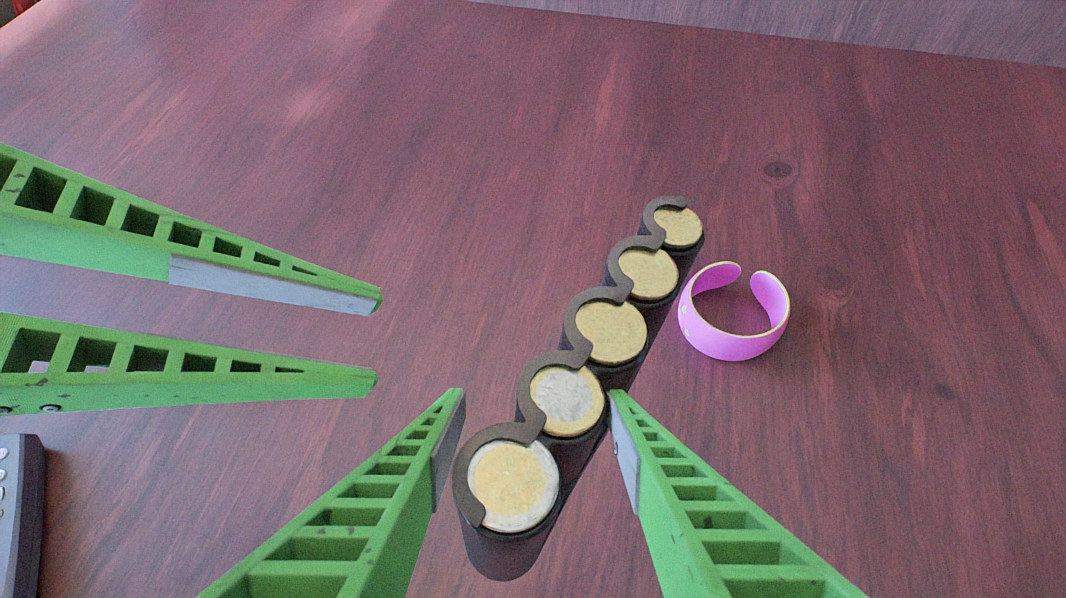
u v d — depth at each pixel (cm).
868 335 39.8
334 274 15.6
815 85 56.9
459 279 42.9
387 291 42.3
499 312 41.1
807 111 54.5
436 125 53.6
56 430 36.1
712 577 7.5
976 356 38.8
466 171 49.9
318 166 50.4
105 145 52.2
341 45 61.7
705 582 7.4
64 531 32.5
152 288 42.6
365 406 36.9
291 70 59.0
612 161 50.5
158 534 32.4
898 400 36.9
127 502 33.5
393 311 41.3
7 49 61.6
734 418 36.3
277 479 34.2
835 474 34.1
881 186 48.4
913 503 33.1
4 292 42.5
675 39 61.9
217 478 34.2
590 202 47.6
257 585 7.6
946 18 57.2
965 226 45.7
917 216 46.4
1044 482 33.8
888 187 48.4
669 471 11.3
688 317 37.9
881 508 33.0
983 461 34.5
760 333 40.0
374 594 7.7
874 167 49.8
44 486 34.0
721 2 60.7
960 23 57.2
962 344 39.3
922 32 58.7
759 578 7.5
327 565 7.7
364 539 8.5
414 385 37.8
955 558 31.4
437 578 31.0
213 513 33.1
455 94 56.4
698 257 44.0
